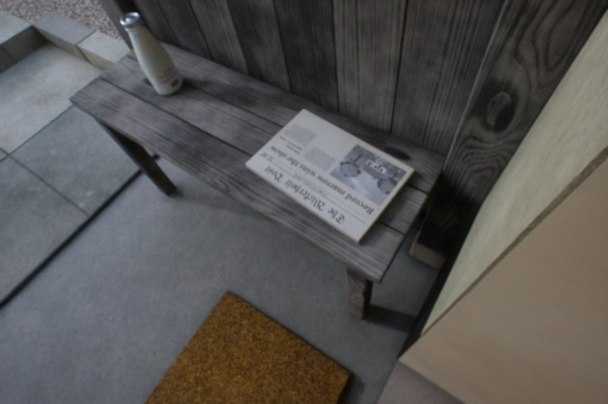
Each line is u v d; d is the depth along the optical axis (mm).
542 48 412
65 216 1271
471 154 611
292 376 924
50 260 1200
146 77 929
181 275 1128
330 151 724
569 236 209
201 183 1314
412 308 1011
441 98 605
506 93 483
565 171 199
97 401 957
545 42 406
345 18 590
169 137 806
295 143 744
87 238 1233
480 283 322
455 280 486
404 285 1048
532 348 368
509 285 294
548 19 386
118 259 1179
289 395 902
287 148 739
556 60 414
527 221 230
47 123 1543
